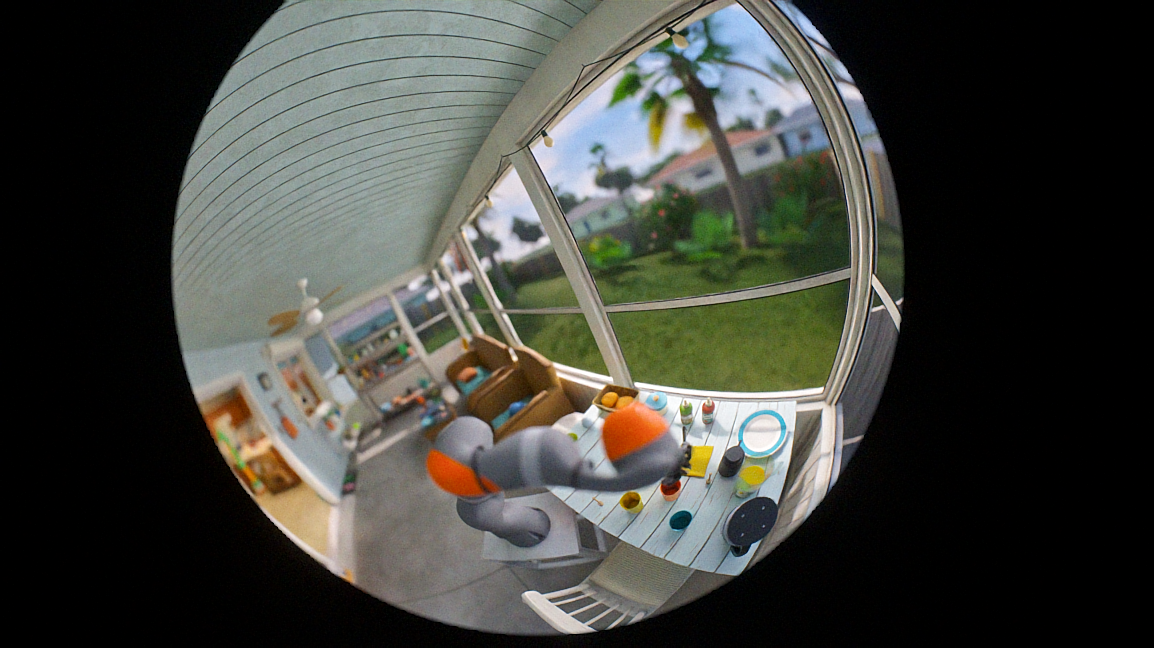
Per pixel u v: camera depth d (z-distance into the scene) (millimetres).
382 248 1899
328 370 2941
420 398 2415
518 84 745
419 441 2087
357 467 1465
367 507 777
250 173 197
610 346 1109
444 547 524
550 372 1531
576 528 425
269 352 1196
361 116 460
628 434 262
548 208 1024
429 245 2984
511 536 374
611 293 4841
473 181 1423
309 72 157
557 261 10469
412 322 9602
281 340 1609
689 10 192
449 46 394
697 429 566
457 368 3041
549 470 258
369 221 1230
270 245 535
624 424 280
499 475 266
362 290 3048
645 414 282
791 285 358
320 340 3234
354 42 186
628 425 274
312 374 2226
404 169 963
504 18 354
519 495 1075
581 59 532
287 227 583
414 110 610
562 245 1056
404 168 956
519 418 1343
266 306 854
